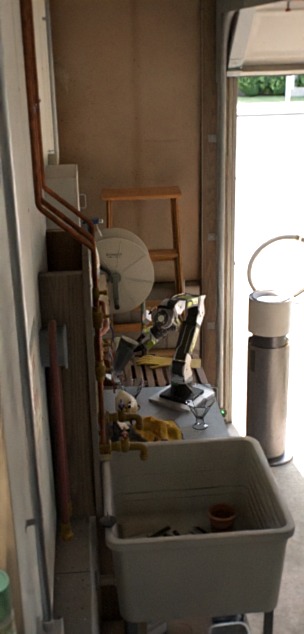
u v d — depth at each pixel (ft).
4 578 3.724
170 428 9.760
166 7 12.896
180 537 7.504
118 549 7.461
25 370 4.174
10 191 3.829
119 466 9.293
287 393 13.811
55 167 8.909
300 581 11.051
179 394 10.648
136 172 13.829
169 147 13.718
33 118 6.278
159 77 13.283
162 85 13.334
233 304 14.732
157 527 9.390
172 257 14.071
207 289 14.590
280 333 13.230
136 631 8.011
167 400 10.665
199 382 11.508
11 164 3.793
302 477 13.647
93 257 6.724
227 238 14.272
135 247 12.202
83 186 13.843
